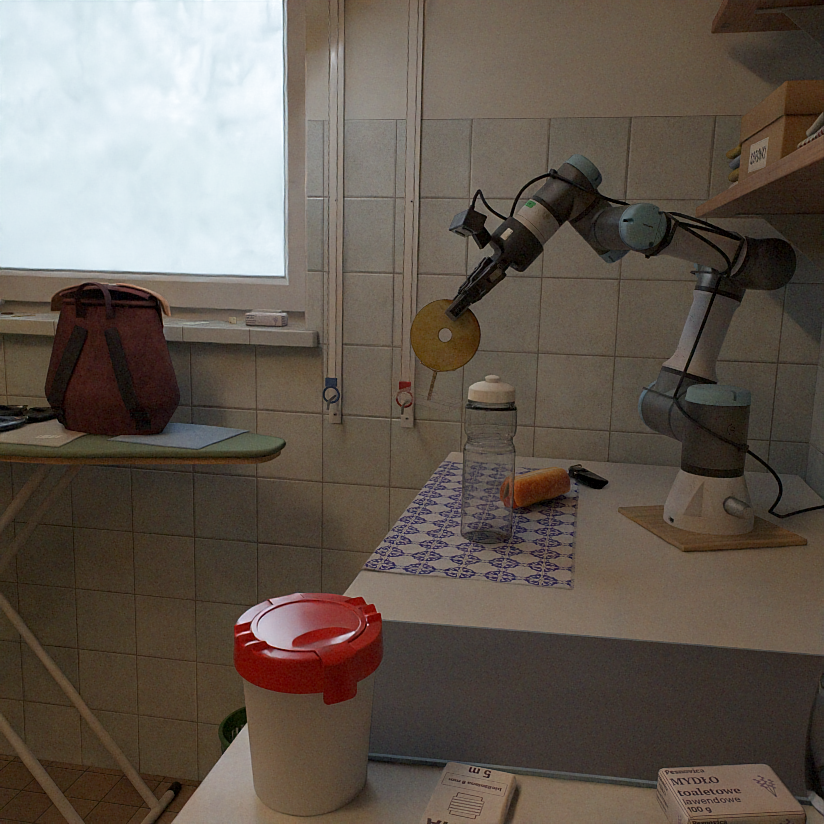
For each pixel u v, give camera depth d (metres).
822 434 1.605
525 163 1.711
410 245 1.779
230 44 1.961
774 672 0.841
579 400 1.767
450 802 0.615
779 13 1.437
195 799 0.629
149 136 2.073
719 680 0.821
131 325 1.666
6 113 2.096
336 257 1.782
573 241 1.717
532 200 1.300
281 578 1.968
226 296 2.039
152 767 2.120
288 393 1.890
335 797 0.615
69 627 2.100
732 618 0.978
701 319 1.360
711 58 1.615
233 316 2.065
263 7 1.933
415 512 1.348
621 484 1.567
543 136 1.696
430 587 1.046
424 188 1.758
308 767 0.600
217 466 1.952
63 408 1.701
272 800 0.616
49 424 1.789
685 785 0.610
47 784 1.769
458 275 1.773
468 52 1.697
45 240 2.132
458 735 0.713
